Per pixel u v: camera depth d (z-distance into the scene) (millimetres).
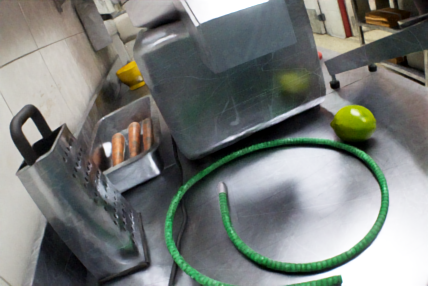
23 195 323
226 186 407
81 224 292
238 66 406
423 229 235
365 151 371
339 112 381
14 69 401
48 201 270
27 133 395
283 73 429
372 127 357
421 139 339
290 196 359
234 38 299
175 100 407
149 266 338
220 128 446
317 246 282
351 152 373
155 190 474
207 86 409
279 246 302
